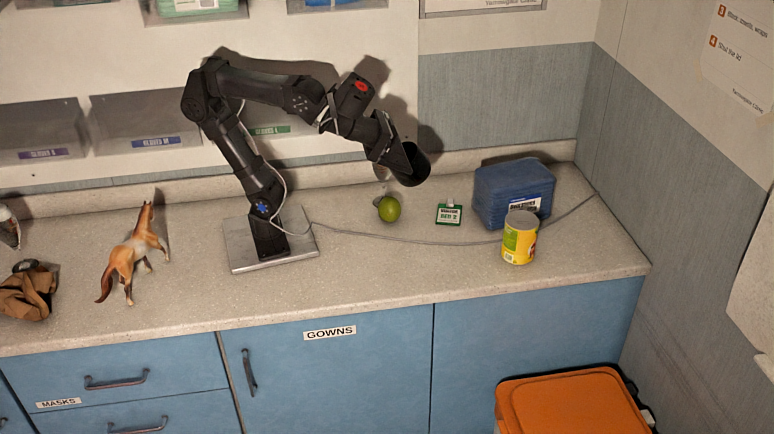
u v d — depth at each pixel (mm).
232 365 1410
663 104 1301
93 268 1447
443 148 1698
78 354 1317
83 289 1389
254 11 1389
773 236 853
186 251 1489
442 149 1699
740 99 1064
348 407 1566
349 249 1481
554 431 1387
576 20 1535
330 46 1465
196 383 1427
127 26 1365
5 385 1342
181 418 1493
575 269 1404
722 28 1088
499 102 1639
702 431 1286
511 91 1625
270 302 1343
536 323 1487
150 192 1618
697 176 1213
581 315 1496
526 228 1366
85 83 1425
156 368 1378
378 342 1439
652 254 1412
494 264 1425
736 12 1048
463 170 1732
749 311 923
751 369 1113
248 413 1520
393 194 1660
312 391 1507
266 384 1466
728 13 1068
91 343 1283
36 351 1273
